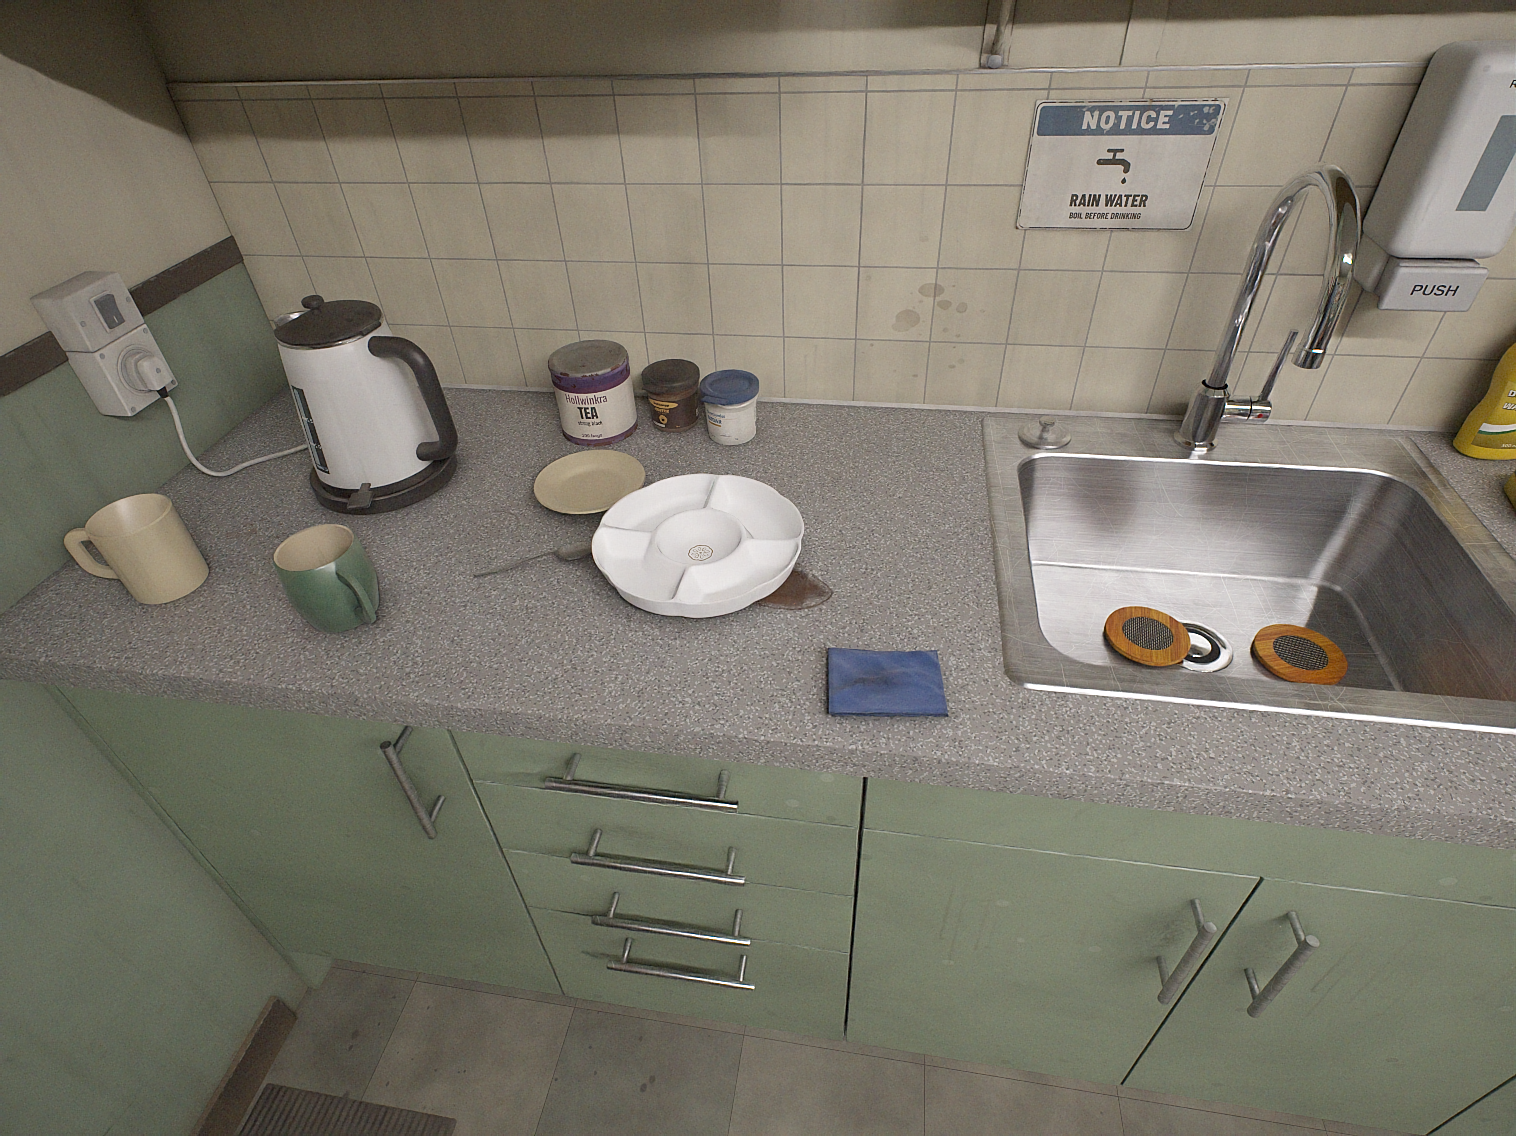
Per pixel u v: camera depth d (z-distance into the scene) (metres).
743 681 0.787
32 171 0.908
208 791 1.057
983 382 1.135
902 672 0.765
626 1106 1.311
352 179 1.099
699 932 1.002
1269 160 0.912
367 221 1.133
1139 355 1.075
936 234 1.021
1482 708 0.723
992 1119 1.277
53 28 0.919
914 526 0.961
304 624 0.875
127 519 0.911
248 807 1.067
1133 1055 1.103
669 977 1.085
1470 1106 1.041
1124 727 0.726
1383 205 0.887
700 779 0.859
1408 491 0.985
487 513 1.017
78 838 1.020
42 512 0.946
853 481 1.038
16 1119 0.968
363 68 1.015
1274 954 0.891
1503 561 0.868
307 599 0.820
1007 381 1.128
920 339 1.111
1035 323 1.071
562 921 1.130
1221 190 0.939
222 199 1.148
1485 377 1.021
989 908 0.927
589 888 1.055
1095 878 0.855
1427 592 0.938
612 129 1.005
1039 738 0.721
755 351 1.162
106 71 0.983
